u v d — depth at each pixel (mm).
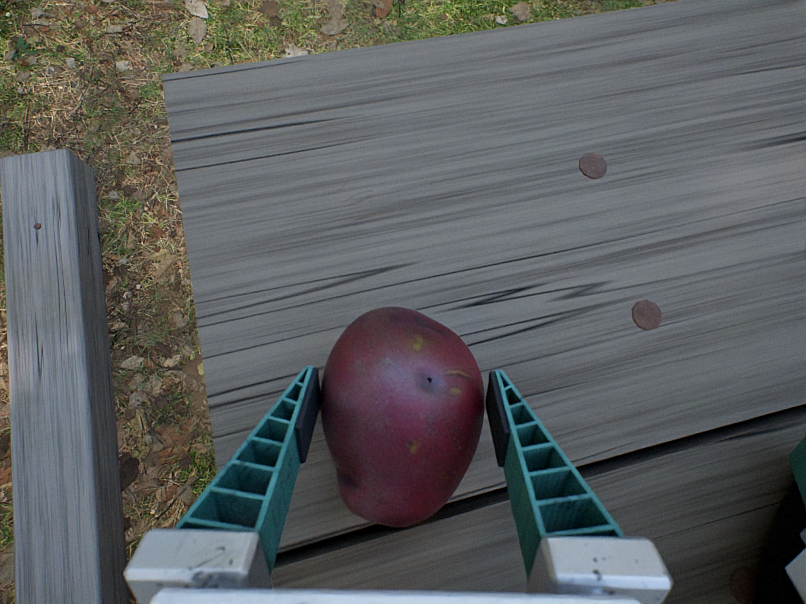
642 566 103
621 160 264
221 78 254
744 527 221
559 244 248
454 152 256
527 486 125
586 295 242
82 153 1050
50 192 933
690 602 211
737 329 245
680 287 248
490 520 212
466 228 245
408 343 162
